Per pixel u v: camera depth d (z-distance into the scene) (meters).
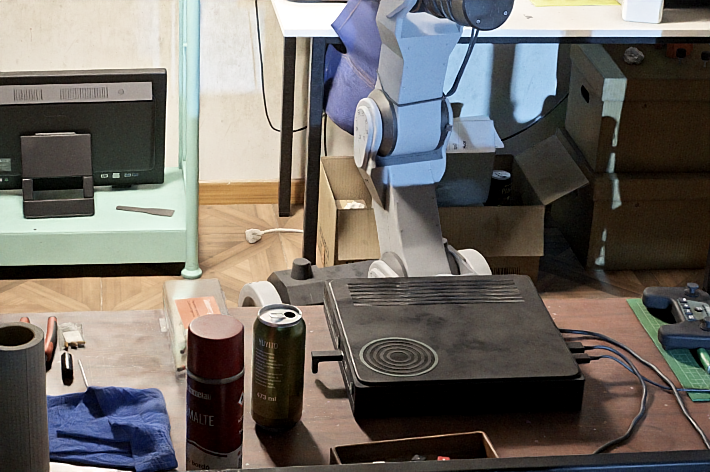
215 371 1.772
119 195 4.109
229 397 1.792
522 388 2.047
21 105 3.900
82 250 3.926
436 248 3.382
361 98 3.607
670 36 3.700
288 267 4.085
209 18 4.191
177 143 4.331
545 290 4.036
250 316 2.271
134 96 3.956
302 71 4.295
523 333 2.153
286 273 3.577
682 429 2.051
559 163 4.085
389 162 3.370
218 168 4.381
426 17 3.230
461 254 3.746
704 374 2.178
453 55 4.340
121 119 3.982
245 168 4.393
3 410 1.742
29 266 4.013
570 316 2.321
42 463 1.793
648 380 2.148
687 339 2.214
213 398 1.786
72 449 1.927
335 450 1.912
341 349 2.125
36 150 3.948
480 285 2.278
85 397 2.021
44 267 4.012
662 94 3.981
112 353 2.155
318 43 3.605
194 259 3.975
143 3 4.147
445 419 2.044
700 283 4.118
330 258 3.967
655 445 2.013
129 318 2.247
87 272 3.999
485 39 3.668
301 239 4.238
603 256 4.133
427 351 2.093
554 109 4.457
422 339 2.123
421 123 3.306
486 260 3.979
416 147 3.338
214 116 4.313
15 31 4.129
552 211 4.438
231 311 2.282
